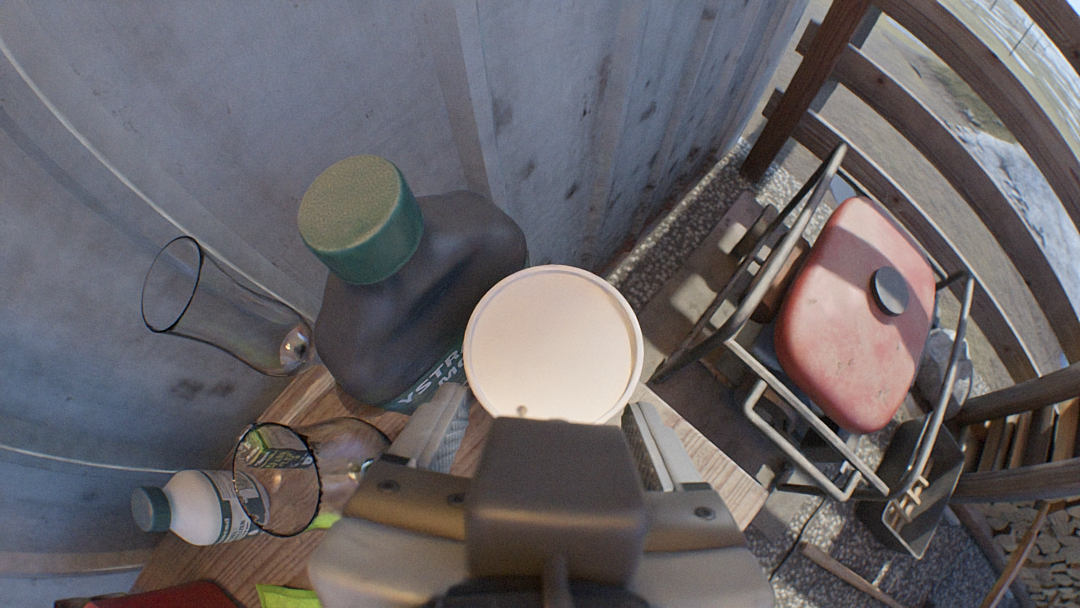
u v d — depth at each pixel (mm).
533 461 57
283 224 239
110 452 161
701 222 1312
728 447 1032
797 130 1168
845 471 997
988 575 725
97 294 126
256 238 225
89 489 146
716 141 1218
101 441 154
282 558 245
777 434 576
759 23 717
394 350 154
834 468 1003
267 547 247
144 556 229
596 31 359
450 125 312
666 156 829
